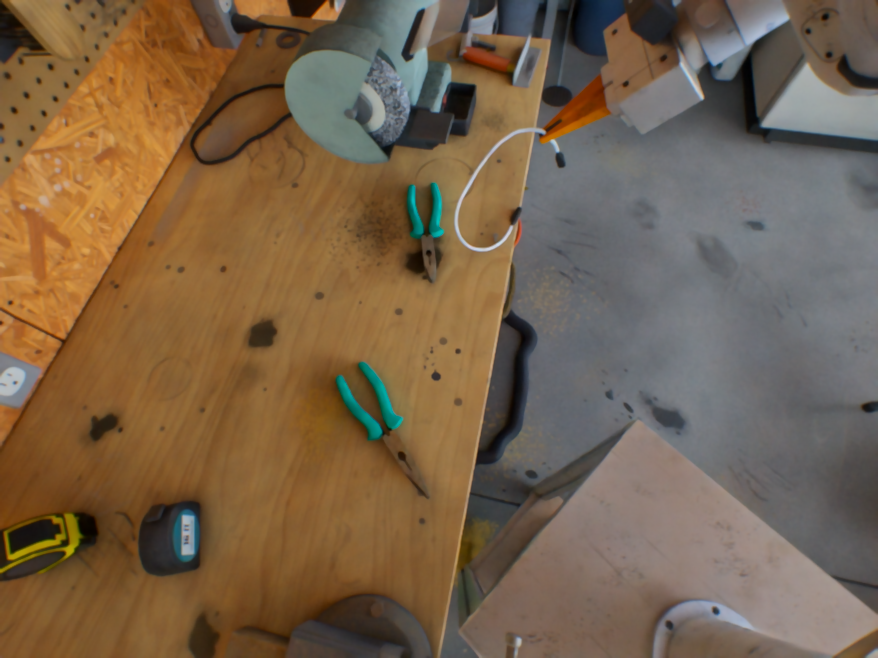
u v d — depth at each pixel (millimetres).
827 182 1808
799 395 1463
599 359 1550
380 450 574
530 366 1553
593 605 518
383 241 708
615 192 1843
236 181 777
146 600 518
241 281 692
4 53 504
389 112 620
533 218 1810
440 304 657
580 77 2135
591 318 1615
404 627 480
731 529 543
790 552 529
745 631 421
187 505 528
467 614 561
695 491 562
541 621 514
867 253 1665
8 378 549
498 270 675
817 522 1308
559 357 1561
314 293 676
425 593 506
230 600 513
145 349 652
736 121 1969
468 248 695
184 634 502
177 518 499
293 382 619
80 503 567
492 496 1386
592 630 508
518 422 1434
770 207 1773
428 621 495
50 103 563
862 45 252
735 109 1999
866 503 1322
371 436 570
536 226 1793
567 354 1564
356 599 496
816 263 1659
